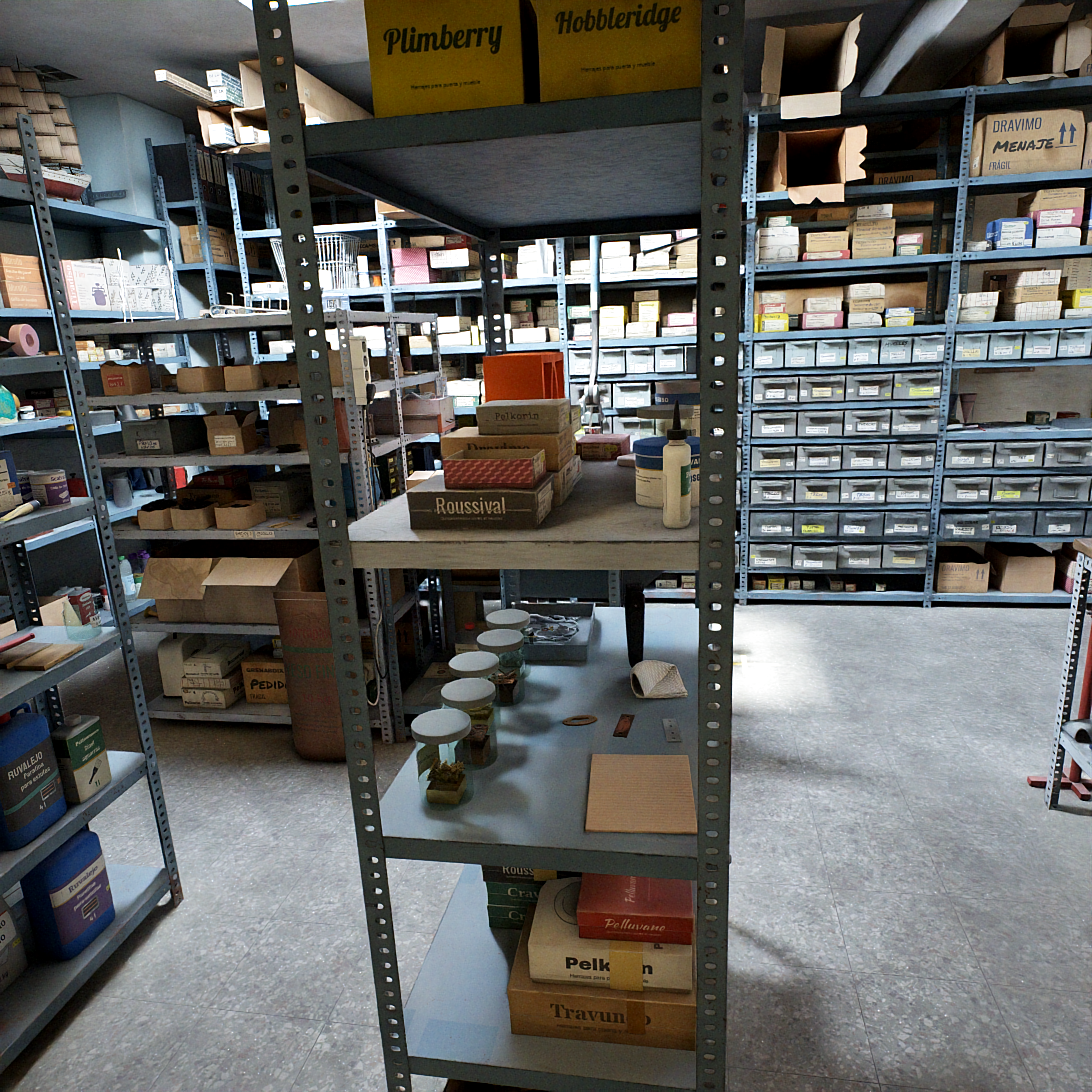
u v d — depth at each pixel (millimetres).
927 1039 1730
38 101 3814
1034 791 2602
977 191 4056
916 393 3986
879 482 4101
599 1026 1194
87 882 1967
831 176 4061
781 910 2129
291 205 884
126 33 3676
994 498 4050
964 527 4060
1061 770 2499
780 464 4186
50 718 2180
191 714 3228
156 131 4844
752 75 4954
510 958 1373
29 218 4273
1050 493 3997
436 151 1005
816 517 4203
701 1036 1092
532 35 937
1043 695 3246
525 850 1062
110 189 4667
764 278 5241
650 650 1682
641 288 5757
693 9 821
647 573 2759
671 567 924
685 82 839
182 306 4761
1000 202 5242
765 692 3386
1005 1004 1808
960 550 4511
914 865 2279
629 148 1038
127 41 3772
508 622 1533
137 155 4680
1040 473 3997
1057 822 2440
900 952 1970
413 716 3317
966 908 2105
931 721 3080
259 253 5796
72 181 4033
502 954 1382
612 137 975
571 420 1232
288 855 2453
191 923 2182
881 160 5211
